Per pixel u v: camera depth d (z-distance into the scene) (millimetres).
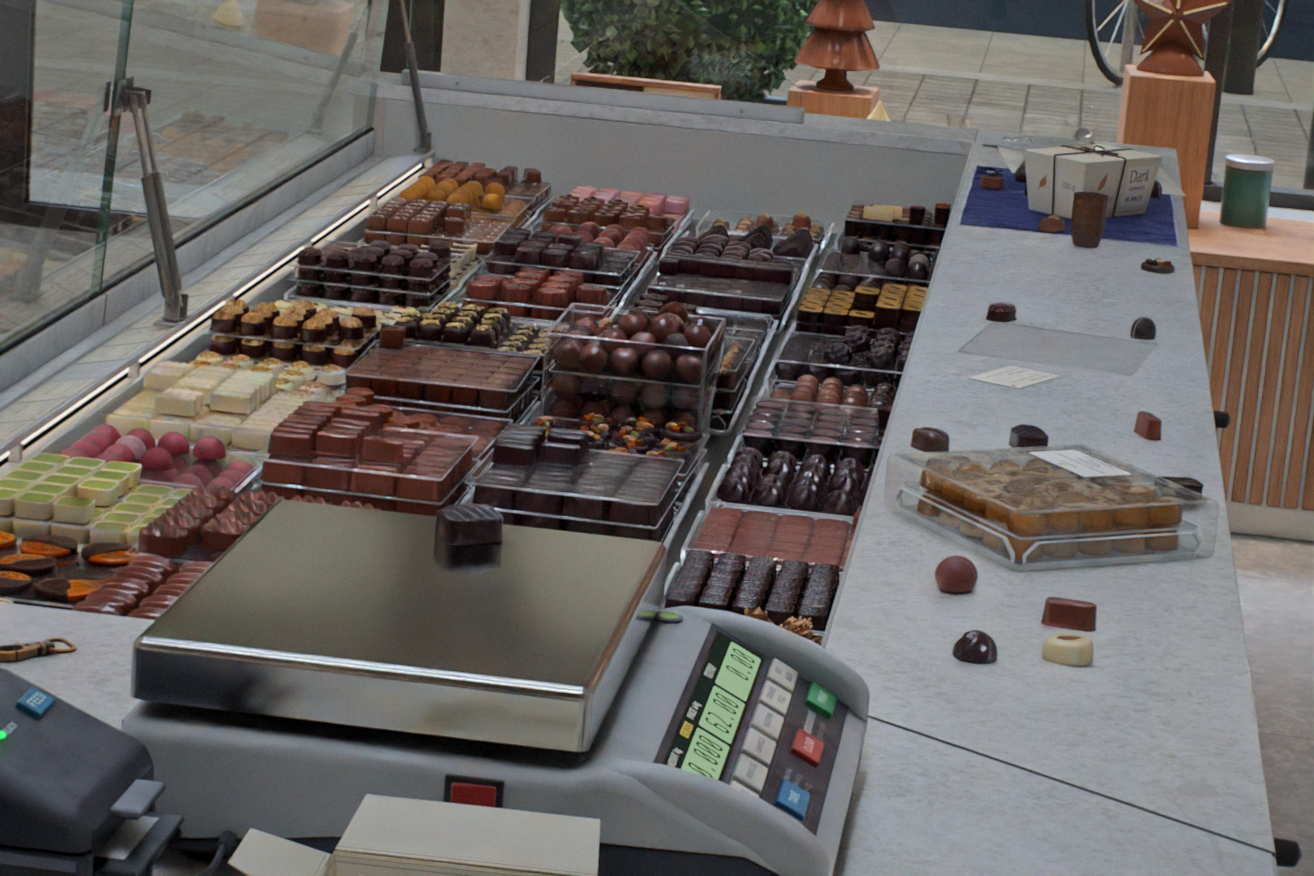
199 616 1705
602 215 4248
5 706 1557
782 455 3117
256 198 4003
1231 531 6128
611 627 1744
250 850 1530
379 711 1652
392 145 4647
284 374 3303
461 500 2970
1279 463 6080
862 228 4409
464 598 1775
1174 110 6205
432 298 3786
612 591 1811
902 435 2769
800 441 3160
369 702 1652
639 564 1868
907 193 4566
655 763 1668
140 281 3515
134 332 3375
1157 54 6247
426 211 4162
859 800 1871
